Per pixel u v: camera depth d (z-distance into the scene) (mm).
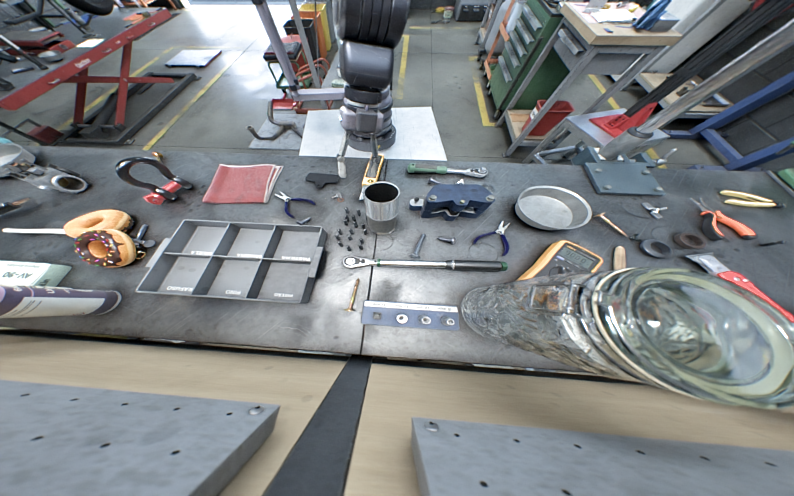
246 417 135
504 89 1807
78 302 330
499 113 1973
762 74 1709
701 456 126
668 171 522
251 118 2126
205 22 3479
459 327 353
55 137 1967
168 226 461
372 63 203
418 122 876
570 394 255
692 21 1803
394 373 289
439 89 2352
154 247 436
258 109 2204
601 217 445
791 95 1574
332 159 560
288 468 116
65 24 1919
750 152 1732
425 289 386
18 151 565
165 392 193
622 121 1193
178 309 374
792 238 427
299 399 197
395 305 368
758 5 816
